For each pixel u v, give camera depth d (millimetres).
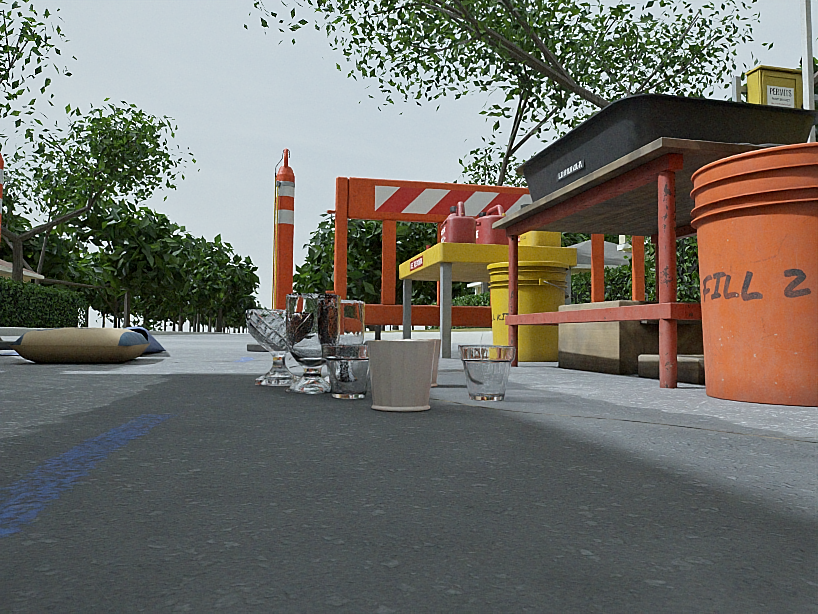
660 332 1183
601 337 1673
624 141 1401
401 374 769
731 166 936
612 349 1620
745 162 916
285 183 3388
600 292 3870
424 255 2861
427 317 3643
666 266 1178
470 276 3226
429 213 3672
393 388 771
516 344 1956
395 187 3639
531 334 2321
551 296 2336
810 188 862
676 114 1364
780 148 879
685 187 1438
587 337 1744
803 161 866
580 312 1500
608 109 1414
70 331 1784
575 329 1810
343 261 3560
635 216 1792
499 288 2390
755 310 907
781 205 881
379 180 3623
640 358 1496
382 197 3621
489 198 3748
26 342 1729
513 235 1969
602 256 3883
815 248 860
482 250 2624
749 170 912
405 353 767
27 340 1734
